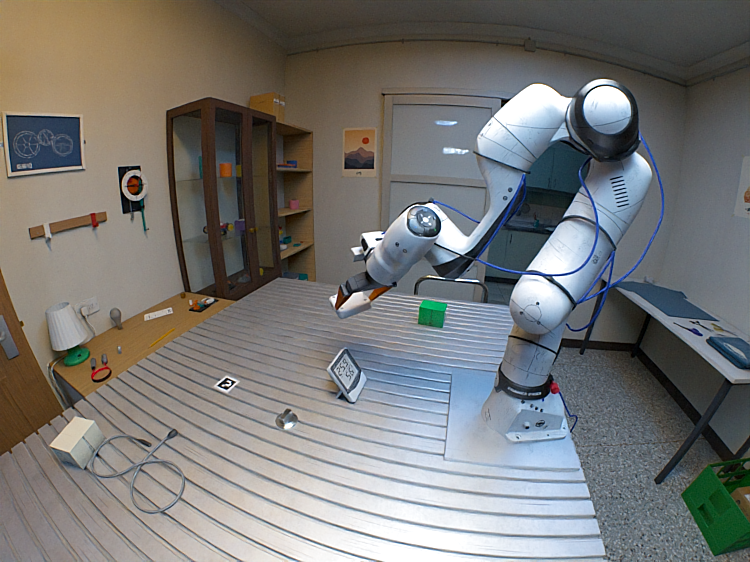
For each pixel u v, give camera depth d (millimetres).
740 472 687
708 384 1180
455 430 582
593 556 277
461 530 372
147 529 300
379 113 2052
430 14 1544
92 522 261
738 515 470
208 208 1235
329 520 387
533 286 416
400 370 814
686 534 627
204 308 1243
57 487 285
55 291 721
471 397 685
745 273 983
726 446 893
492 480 461
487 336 1004
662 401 1502
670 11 778
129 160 988
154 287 1255
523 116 378
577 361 2122
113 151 892
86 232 841
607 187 347
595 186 365
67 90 598
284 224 2514
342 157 2239
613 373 1912
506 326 1077
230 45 1389
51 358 696
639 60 1356
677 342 1580
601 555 274
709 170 1248
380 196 2286
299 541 344
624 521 809
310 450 531
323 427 598
